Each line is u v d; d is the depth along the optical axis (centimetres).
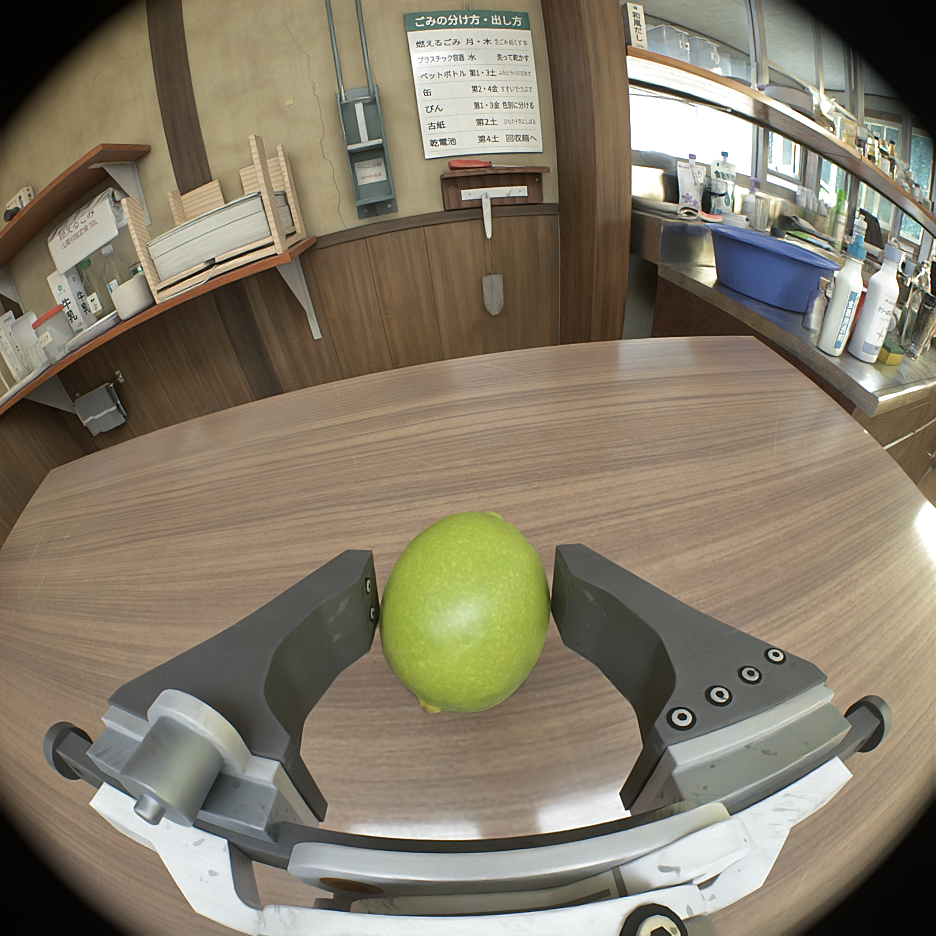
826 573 19.1
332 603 9.0
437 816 13.6
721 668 5.5
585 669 18.9
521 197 82.4
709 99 57.9
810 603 18.0
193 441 41.6
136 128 43.4
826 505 23.4
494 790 14.5
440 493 30.3
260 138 45.9
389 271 93.1
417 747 16.6
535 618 10.2
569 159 70.9
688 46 38.7
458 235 89.5
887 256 24.9
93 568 26.9
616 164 62.3
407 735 17.1
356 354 108.1
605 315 89.9
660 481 28.4
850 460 26.4
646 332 119.6
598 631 9.2
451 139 69.9
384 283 95.2
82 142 37.3
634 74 53.3
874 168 49.0
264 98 52.0
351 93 56.9
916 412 41.8
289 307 93.4
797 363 43.1
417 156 72.6
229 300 86.4
